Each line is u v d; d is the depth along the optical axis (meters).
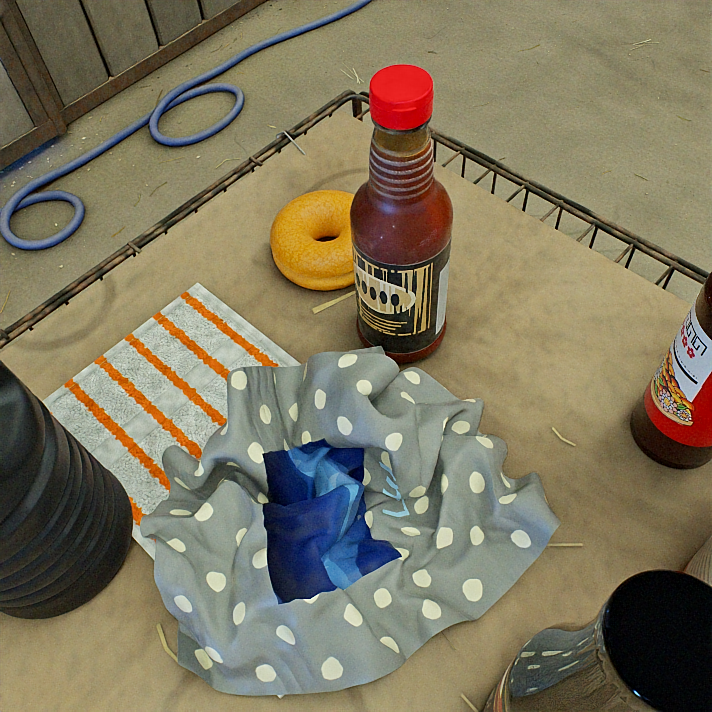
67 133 1.973
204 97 2.029
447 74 2.024
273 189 0.651
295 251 0.553
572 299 0.560
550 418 0.502
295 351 0.547
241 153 1.883
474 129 1.883
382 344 0.514
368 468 0.457
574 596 0.433
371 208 0.423
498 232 0.605
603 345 0.534
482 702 0.403
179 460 0.451
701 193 1.704
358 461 0.460
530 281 0.573
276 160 0.673
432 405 0.457
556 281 0.571
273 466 0.441
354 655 0.382
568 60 2.028
